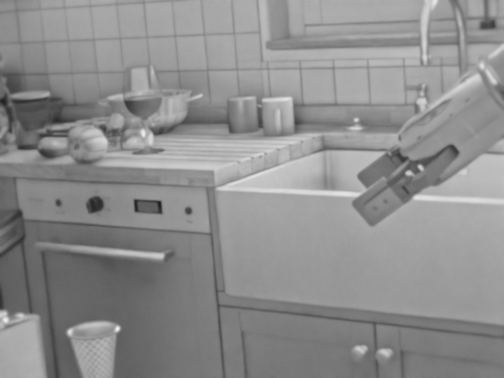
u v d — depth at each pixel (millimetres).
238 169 2575
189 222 2592
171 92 3224
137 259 2625
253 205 2442
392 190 1032
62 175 2746
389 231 2274
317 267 2388
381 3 3020
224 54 3200
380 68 2943
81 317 2855
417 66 2891
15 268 2938
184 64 3282
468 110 1001
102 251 2678
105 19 3408
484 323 2240
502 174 2639
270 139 2869
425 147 1013
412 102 2914
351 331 2415
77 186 2759
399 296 2295
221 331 2608
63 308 2883
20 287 2942
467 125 1002
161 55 3321
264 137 2908
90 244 2776
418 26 2982
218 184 2510
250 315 2553
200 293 2619
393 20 3011
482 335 2250
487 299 2189
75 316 2866
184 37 3264
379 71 2947
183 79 3296
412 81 2901
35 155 2910
